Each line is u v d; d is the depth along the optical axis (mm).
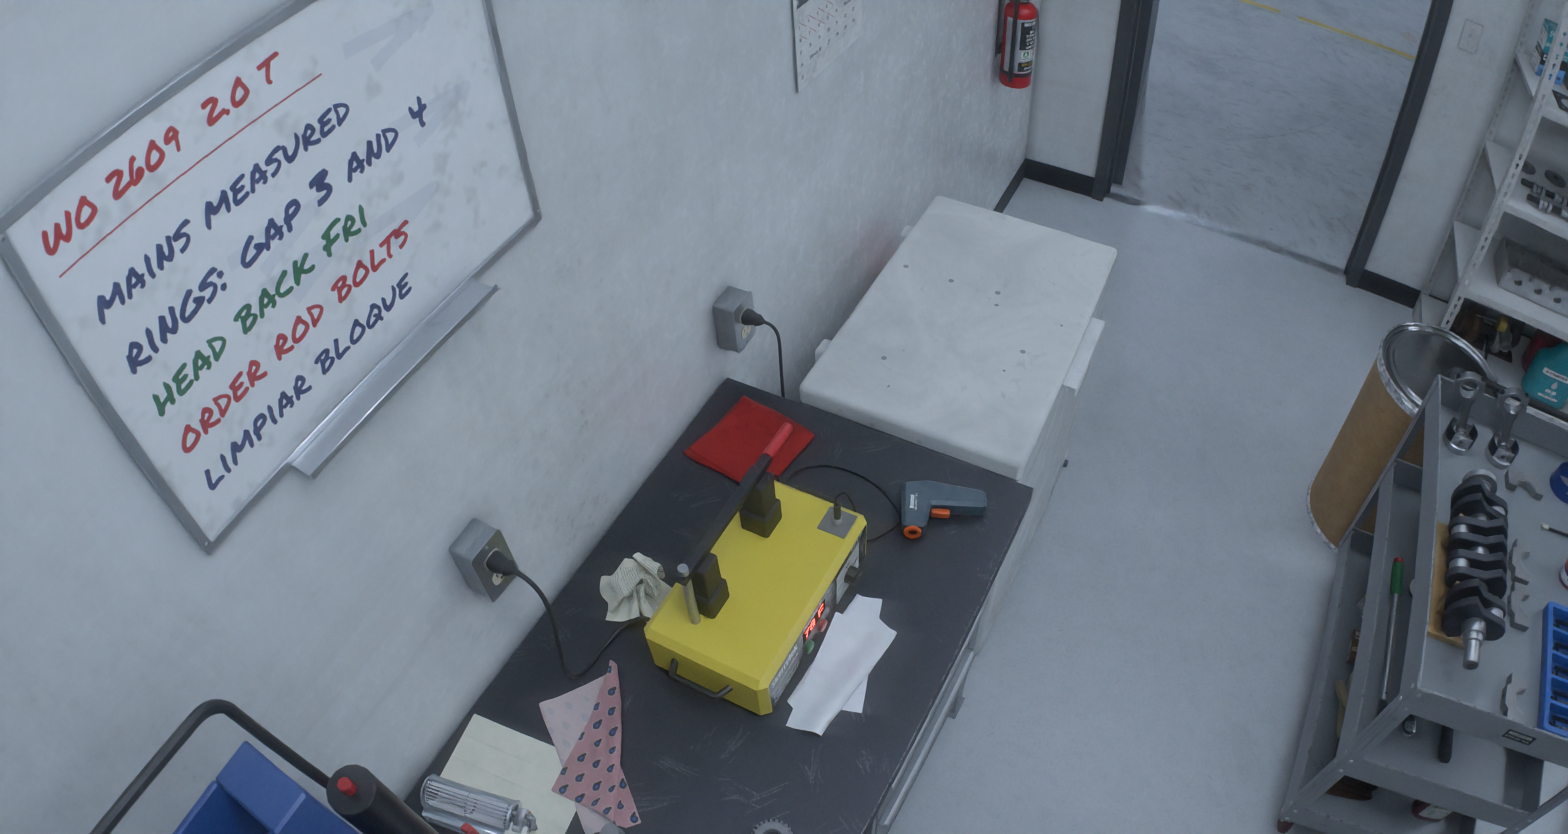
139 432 789
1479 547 1564
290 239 898
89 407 734
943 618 1588
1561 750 1320
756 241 1912
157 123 701
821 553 1539
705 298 1801
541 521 1543
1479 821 1973
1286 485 2810
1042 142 3801
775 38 1689
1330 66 4758
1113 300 3423
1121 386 3134
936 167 2818
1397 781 1642
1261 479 2834
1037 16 2896
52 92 596
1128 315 3366
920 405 1978
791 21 1718
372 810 807
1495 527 1564
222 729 999
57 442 708
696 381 1883
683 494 1793
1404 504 2170
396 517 1211
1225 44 4886
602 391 1585
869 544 1697
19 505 680
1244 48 4861
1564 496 1751
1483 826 1960
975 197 3346
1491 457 1849
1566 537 1692
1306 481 2814
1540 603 1593
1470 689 1495
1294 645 2432
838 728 1465
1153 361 3205
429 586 1320
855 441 1858
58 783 767
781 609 1473
